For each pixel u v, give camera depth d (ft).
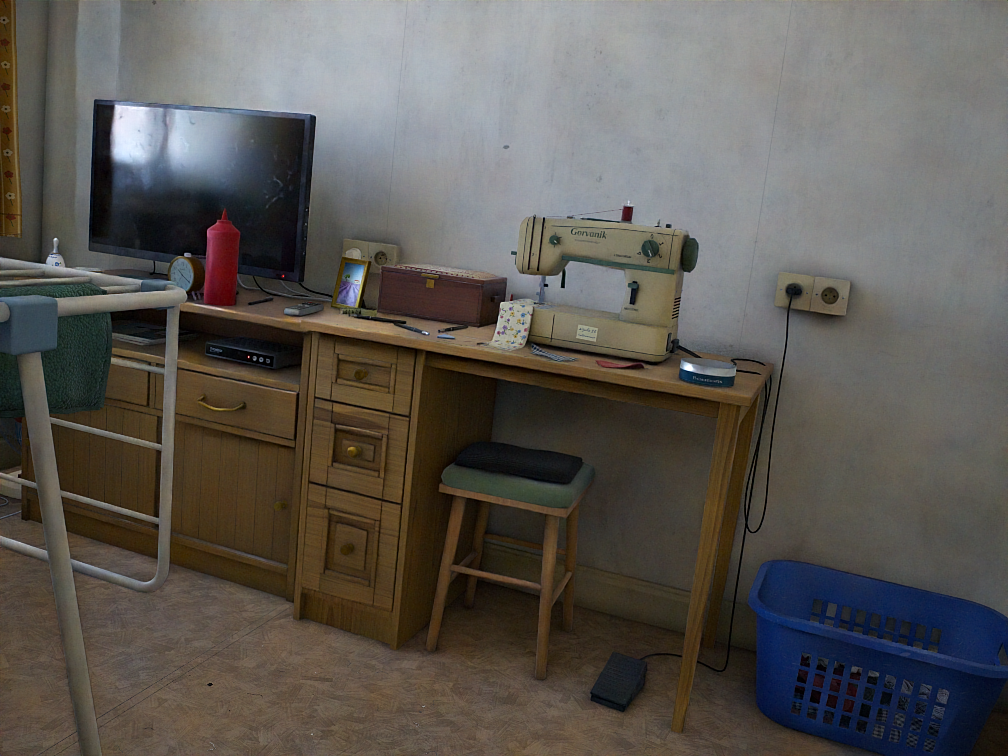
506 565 8.301
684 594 7.761
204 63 8.795
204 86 8.830
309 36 8.345
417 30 7.957
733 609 6.861
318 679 6.389
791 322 7.166
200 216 8.122
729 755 6.005
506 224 7.907
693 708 6.560
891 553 7.126
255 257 7.970
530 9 7.572
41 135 9.611
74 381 2.433
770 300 7.201
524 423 8.100
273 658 6.601
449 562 6.860
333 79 8.316
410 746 5.725
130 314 9.367
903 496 7.037
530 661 6.998
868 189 6.831
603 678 6.593
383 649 6.926
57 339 2.364
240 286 8.886
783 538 7.417
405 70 8.049
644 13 7.244
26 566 7.582
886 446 7.034
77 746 5.306
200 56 8.801
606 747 5.953
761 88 7.006
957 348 6.757
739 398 5.646
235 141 7.884
